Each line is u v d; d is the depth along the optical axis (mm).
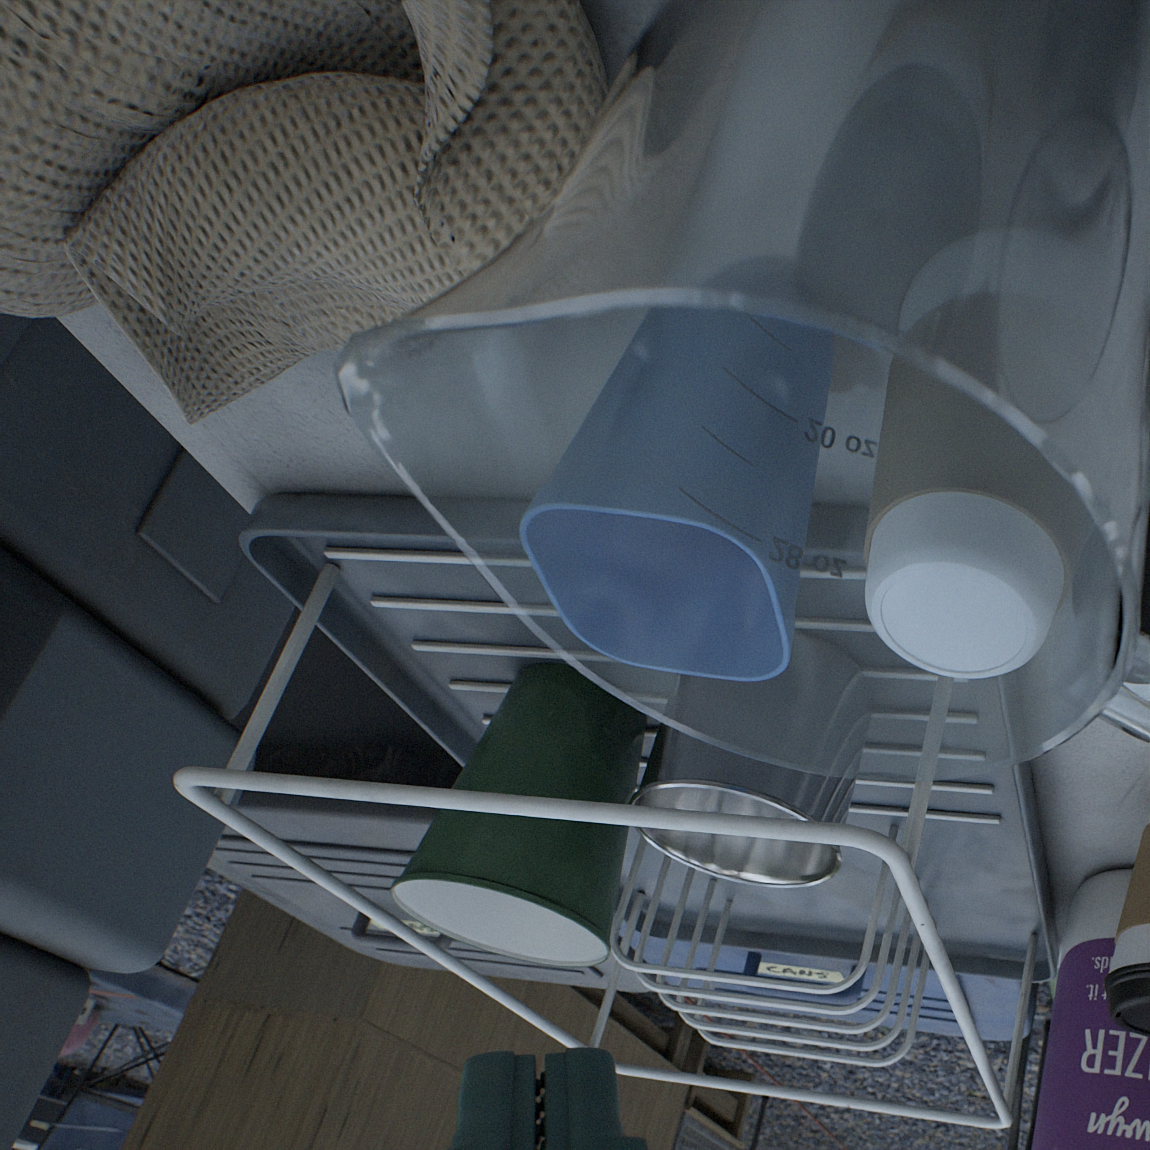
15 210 247
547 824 471
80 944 616
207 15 236
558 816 367
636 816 359
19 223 251
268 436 410
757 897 727
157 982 4751
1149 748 488
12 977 604
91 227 255
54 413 582
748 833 351
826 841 346
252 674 715
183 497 650
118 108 243
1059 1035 579
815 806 431
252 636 710
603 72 257
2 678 555
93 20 229
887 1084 4347
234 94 250
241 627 701
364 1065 2338
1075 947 593
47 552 587
